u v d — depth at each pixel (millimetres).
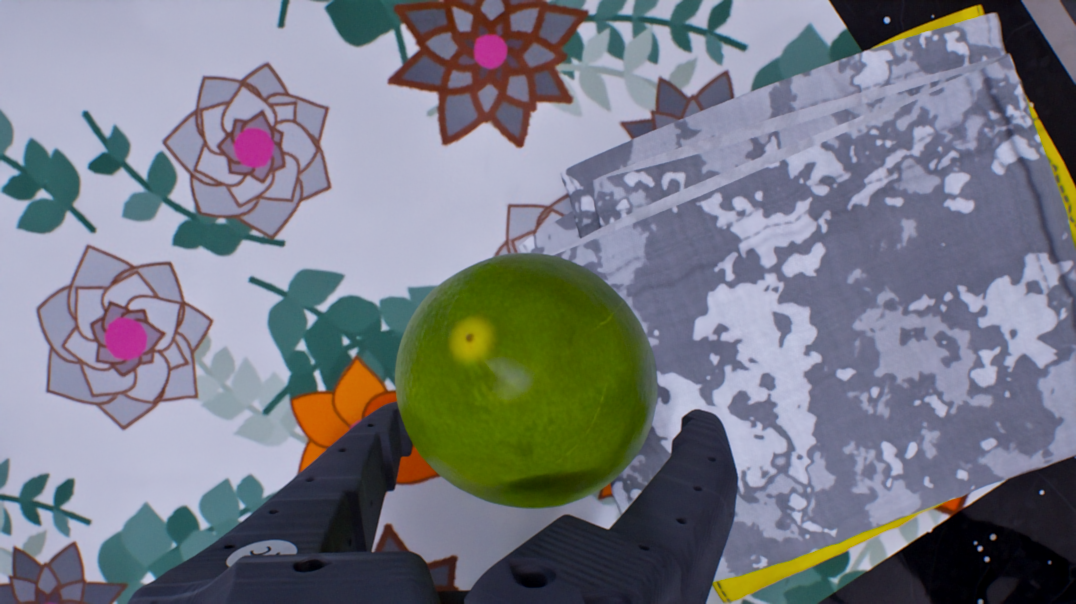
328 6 211
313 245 218
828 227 197
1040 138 199
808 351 200
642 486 209
